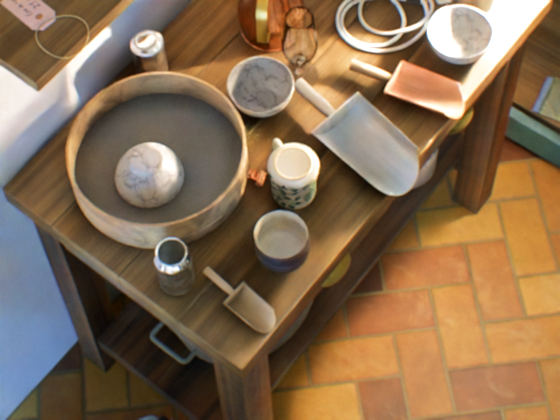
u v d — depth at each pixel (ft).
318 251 7.534
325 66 8.301
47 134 8.134
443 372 9.877
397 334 10.078
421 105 7.941
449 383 9.828
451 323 10.106
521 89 10.850
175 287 7.298
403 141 7.775
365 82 8.210
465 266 10.383
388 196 7.771
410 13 8.510
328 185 7.788
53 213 7.786
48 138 8.170
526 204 10.678
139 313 9.593
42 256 8.952
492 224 10.590
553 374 9.817
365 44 8.353
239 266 7.507
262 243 7.524
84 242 7.658
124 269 7.548
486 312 10.143
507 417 9.644
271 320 7.274
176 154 7.897
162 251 7.340
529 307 10.145
